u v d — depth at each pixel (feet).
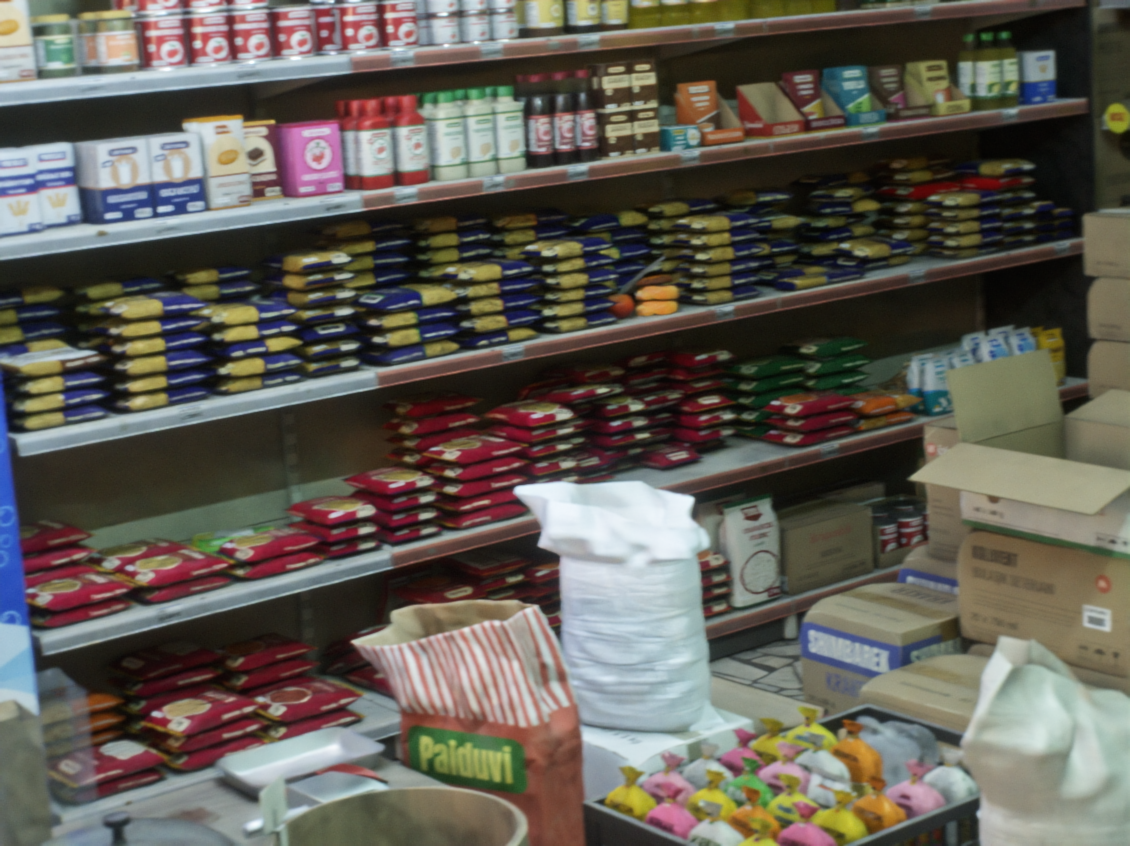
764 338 20.937
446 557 18.433
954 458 14.032
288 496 17.942
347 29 16.371
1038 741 9.466
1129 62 21.585
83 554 16.048
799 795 10.057
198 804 11.816
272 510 17.871
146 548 16.427
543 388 18.685
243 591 16.141
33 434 15.007
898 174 20.890
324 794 11.582
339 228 17.059
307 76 15.960
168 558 16.074
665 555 12.472
